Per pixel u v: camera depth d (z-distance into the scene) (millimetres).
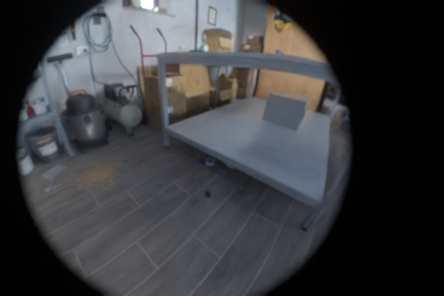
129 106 1441
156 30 1792
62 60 1232
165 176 1108
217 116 1560
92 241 680
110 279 539
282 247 654
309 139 1143
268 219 797
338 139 1661
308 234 692
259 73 2828
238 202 908
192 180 1073
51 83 1244
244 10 2880
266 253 639
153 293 509
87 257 608
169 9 1857
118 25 1453
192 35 2222
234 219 808
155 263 615
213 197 943
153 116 1752
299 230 721
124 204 889
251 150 994
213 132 1228
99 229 740
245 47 2958
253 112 1696
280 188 747
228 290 516
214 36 2209
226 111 1708
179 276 571
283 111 1319
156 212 848
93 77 1427
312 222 666
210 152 1041
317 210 629
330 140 1627
